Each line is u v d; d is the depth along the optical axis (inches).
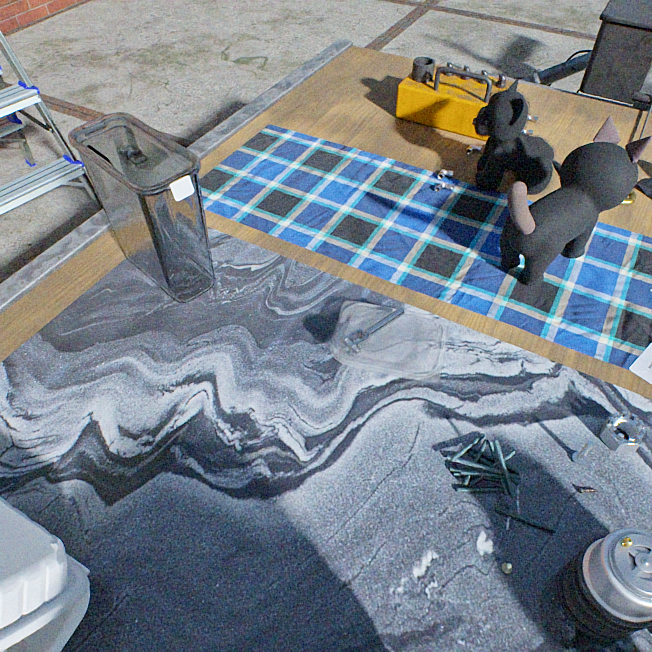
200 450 28.24
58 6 129.27
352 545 24.92
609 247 38.59
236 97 98.03
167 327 33.95
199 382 31.13
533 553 24.57
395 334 33.37
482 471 27.02
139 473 27.40
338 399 30.26
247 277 36.88
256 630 22.61
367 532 25.32
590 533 25.13
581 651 21.91
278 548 24.87
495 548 24.75
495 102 39.05
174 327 33.94
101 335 33.56
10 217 75.15
